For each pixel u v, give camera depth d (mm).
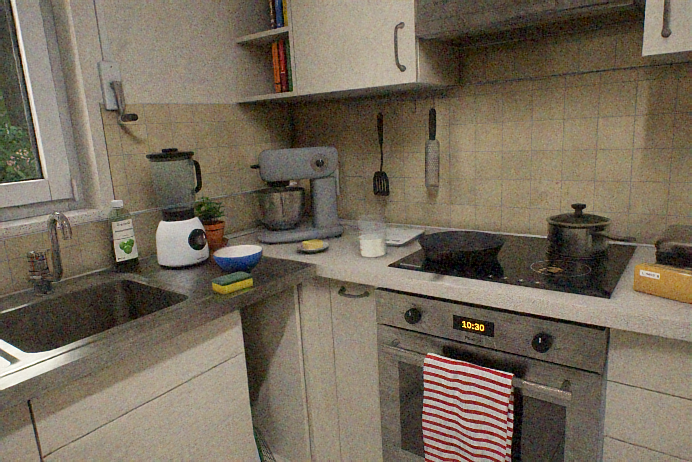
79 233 1532
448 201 1876
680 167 1414
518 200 1714
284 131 2233
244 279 1319
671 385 1033
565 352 1111
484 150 1750
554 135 1600
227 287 1285
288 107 2242
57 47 1547
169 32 1737
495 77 1675
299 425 1661
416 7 1474
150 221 1726
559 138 1593
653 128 1434
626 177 1501
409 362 1382
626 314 1020
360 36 1594
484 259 1396
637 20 1405
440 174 1873
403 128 1927
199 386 1248
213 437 1299
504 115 1683
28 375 898
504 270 1329
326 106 2131
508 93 1660
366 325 1504
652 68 1406
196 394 1243
